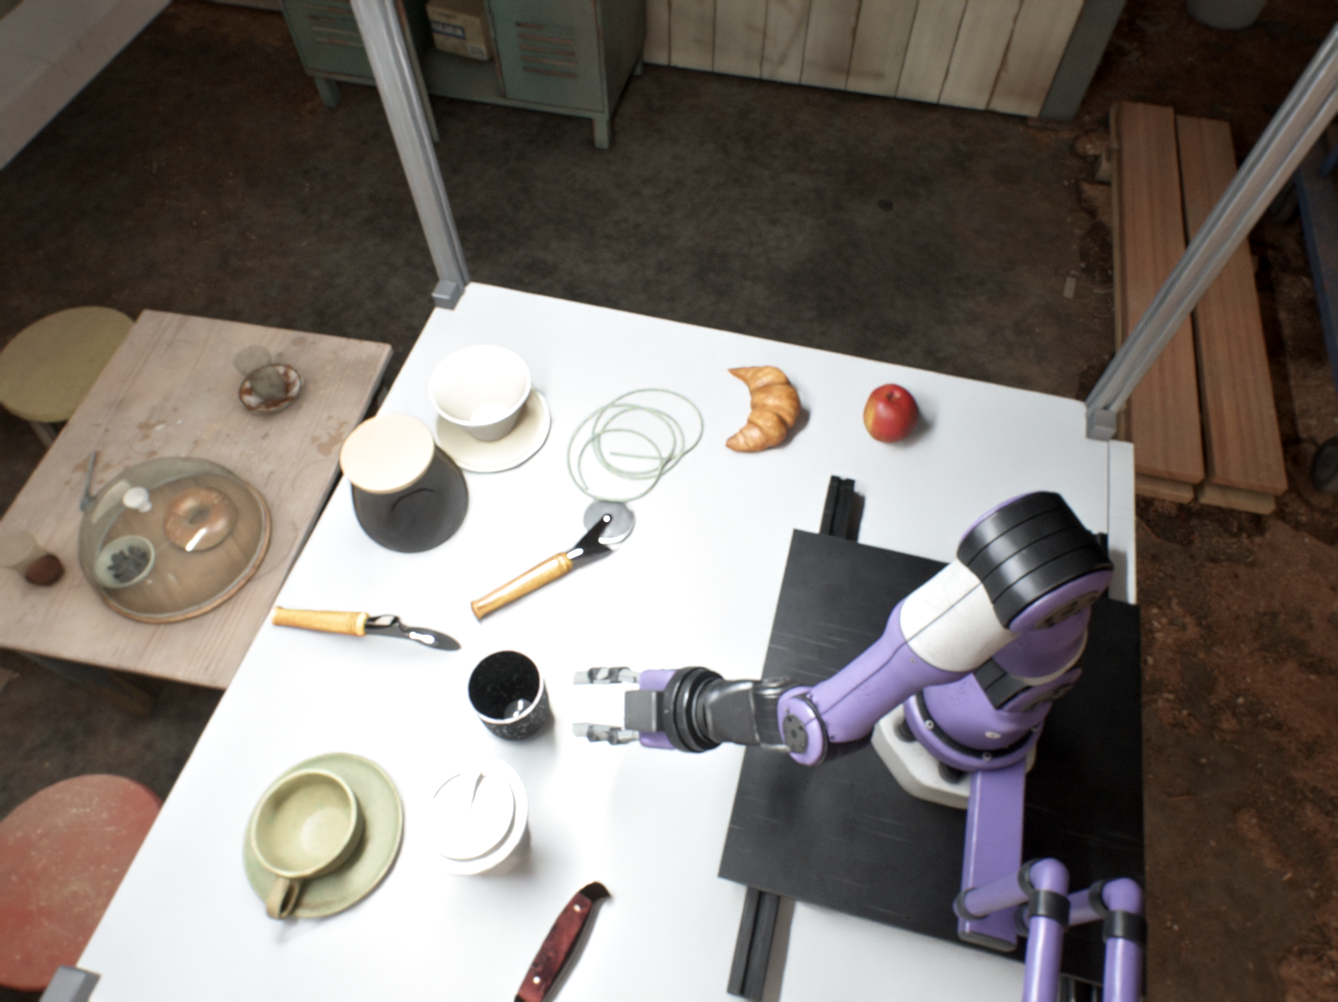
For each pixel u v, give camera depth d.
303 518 1.294
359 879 0.804
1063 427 1.080
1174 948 1.402
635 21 2.414
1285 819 1.504
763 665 0.882
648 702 0.674
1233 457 1.738
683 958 0.778
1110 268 2.196
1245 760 1.557
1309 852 1.476
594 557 0.973
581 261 2.217
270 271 2.202
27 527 1.288
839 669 0.879
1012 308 2.127
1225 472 1.720
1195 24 2.756
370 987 0.767
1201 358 1.880
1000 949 0.686
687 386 1.116
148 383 1.429
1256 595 1.725
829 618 0.908
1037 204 2.321
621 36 2.311
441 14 2.388
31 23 0.331
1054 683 0.627
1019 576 0.438
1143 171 2.190
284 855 0.799
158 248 2.247
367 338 2.084
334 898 0.795
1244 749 1.567
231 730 0.886
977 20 2.312
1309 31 2.733
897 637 0.507
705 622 0.946
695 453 1.062
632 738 0.729
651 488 1.031
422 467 0.894
